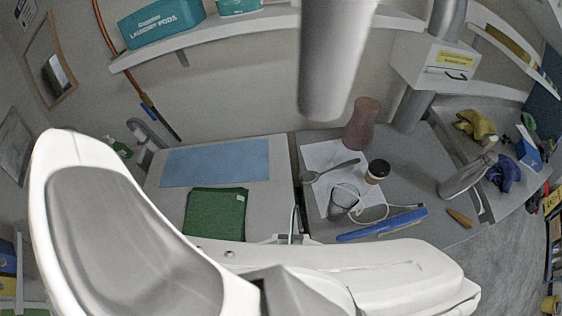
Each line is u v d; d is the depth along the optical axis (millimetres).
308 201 566
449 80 416
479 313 531
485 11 267
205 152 707
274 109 708
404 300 53
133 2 262
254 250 109
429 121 775
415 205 512
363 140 602
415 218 443
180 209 571
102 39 315
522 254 690
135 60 273
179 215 558
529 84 502
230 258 95
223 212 536
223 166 661
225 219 523
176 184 628
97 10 194
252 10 285
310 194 579
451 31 309
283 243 154
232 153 694
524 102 646
